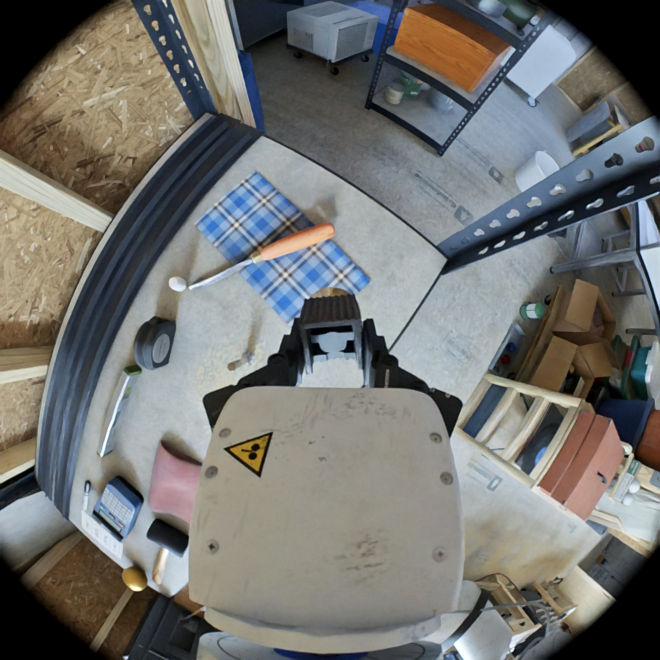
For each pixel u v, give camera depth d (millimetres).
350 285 405
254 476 75
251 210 394
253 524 61
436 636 160
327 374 409
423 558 50
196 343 397
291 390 114
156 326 338
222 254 393
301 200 400
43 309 369
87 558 572
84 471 384
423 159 1296
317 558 52
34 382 404
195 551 52
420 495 68
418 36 615
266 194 394
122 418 388
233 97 423
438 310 1317
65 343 371
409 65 787
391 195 1290
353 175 1277
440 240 1310
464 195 1314
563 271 1240
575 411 635
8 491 230
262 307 401
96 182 341
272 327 403
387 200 1290
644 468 404
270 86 1231
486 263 1328
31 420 413
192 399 398
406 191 1294
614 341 989
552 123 1363
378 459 80
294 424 95
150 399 393
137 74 222
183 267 392
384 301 411
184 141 364
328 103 1257
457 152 1307
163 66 251
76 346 368
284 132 1250
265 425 95
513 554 1430
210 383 399
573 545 1532
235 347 400
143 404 393
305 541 56
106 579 551
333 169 1271
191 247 392
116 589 540
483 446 1000
